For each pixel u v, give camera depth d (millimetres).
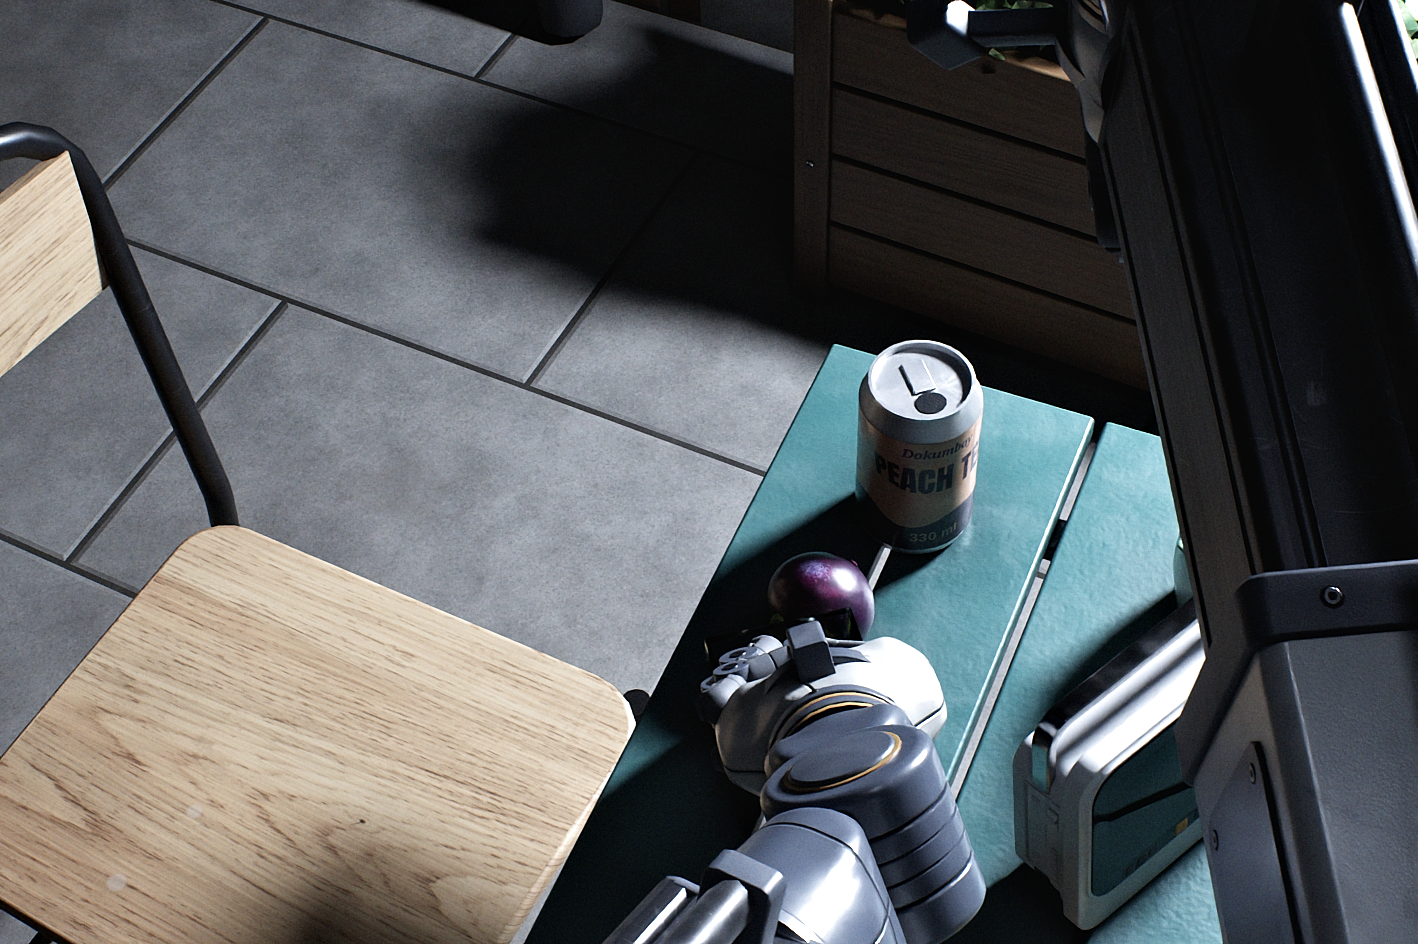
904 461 1171
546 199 2471
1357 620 461
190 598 1554
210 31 2675
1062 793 1027
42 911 1394
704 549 2152
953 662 1191
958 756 1154
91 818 1438
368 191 2484
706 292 2374
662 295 2372
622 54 2631
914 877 736
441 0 2704
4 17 2705
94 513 2189
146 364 1507
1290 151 532
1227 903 498
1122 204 591
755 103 2570
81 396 2291
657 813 1133
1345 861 437
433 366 2310
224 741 1477
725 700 919
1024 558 1236
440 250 2421
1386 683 456
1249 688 471
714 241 2424
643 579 2129
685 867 1113
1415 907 432
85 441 2251
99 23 2692
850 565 1172
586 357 2316
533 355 2319
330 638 1531
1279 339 506
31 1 2725
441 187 2486
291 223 2453
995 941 1084
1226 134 535
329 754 1470
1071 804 1010
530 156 2517
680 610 2105
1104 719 1047
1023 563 1234
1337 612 462
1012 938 1085
